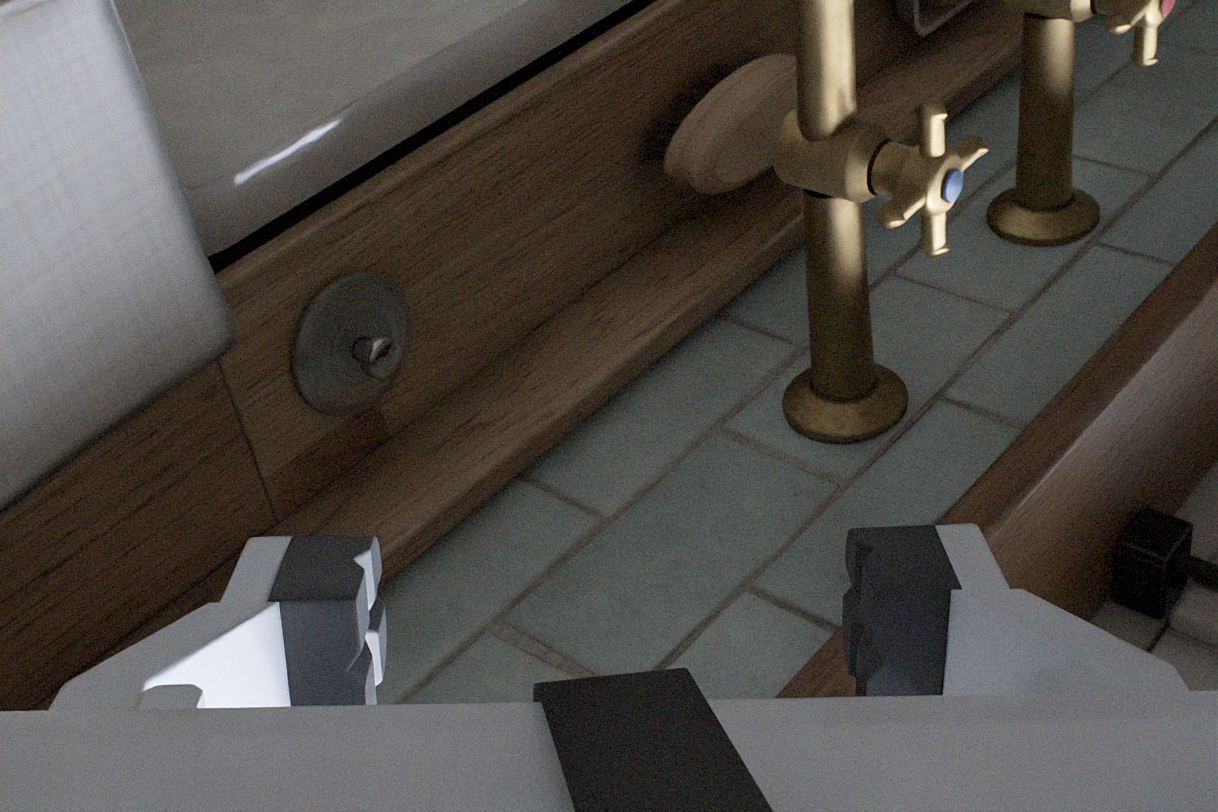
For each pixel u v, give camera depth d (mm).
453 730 122
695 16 795
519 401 729
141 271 561
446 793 115
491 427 717
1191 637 704
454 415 729
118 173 539
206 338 590
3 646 598
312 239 650
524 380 742
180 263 571
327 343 665
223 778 117
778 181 857
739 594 638
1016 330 752
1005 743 119
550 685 127
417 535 669
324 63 699
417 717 124
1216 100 899
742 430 724
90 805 114
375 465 707
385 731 122
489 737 121
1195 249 729
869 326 691
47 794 115
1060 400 656
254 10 763
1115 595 737
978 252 811
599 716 120
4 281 518
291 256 644
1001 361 734
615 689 126
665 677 128
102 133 530
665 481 703
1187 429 746
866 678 164
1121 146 874
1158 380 691
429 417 730
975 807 112
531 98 723
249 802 114
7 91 498
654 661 615
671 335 766
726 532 669
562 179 758
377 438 717
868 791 114
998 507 610
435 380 735
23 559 592
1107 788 114
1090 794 113
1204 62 938
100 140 530
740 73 795
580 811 104
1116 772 115
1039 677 141
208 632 152
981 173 874
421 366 724
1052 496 637
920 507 662
